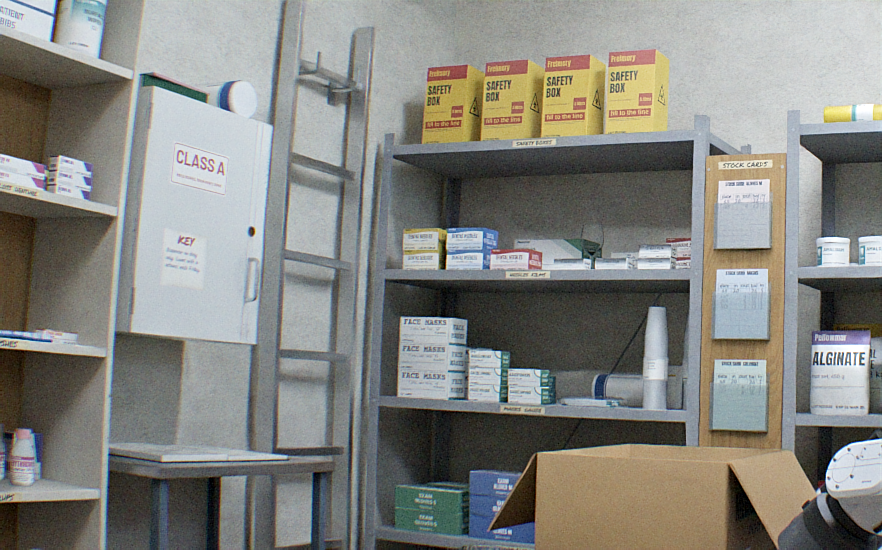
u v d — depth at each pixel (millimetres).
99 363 2294
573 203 4021
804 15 3873
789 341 3217
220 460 2536
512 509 1742
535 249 3766
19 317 2376
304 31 3465
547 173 4010
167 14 2904
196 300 2638
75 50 2309
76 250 2373
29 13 2183
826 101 3794
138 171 2501
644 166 3841
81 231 2377
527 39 4202
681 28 4010
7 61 2252
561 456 1692
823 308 3650
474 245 3653
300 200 3424
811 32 3854
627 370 3846
